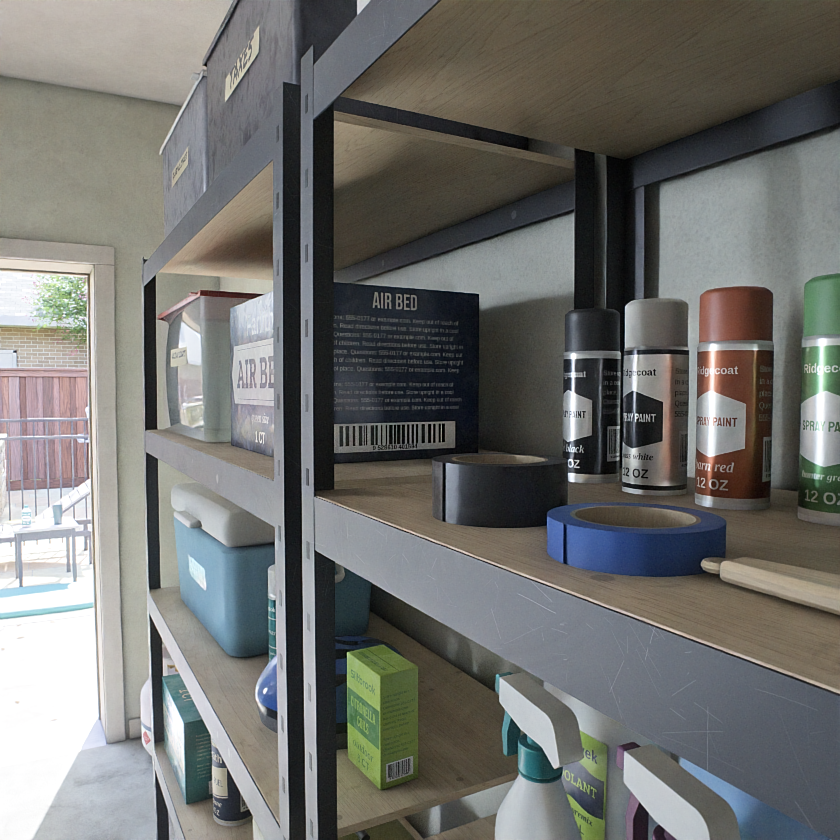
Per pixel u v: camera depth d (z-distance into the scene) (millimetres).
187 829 1495
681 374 701
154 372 1839
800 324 740
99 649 3043
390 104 752
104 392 2862
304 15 854
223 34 1162
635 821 470
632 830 469
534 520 543
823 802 244
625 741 711
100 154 2828
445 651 1414
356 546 610
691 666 297
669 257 895
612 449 799
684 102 739
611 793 720
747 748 272
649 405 702
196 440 1452
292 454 788
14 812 2409
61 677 3594
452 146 885
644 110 762
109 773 2687
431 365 1073
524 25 583
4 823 2343
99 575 2896
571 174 998
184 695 1724
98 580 2949
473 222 1255
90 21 2260
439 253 1404
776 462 769
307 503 717
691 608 338
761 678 267
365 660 965
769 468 624
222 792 1509
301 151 714
